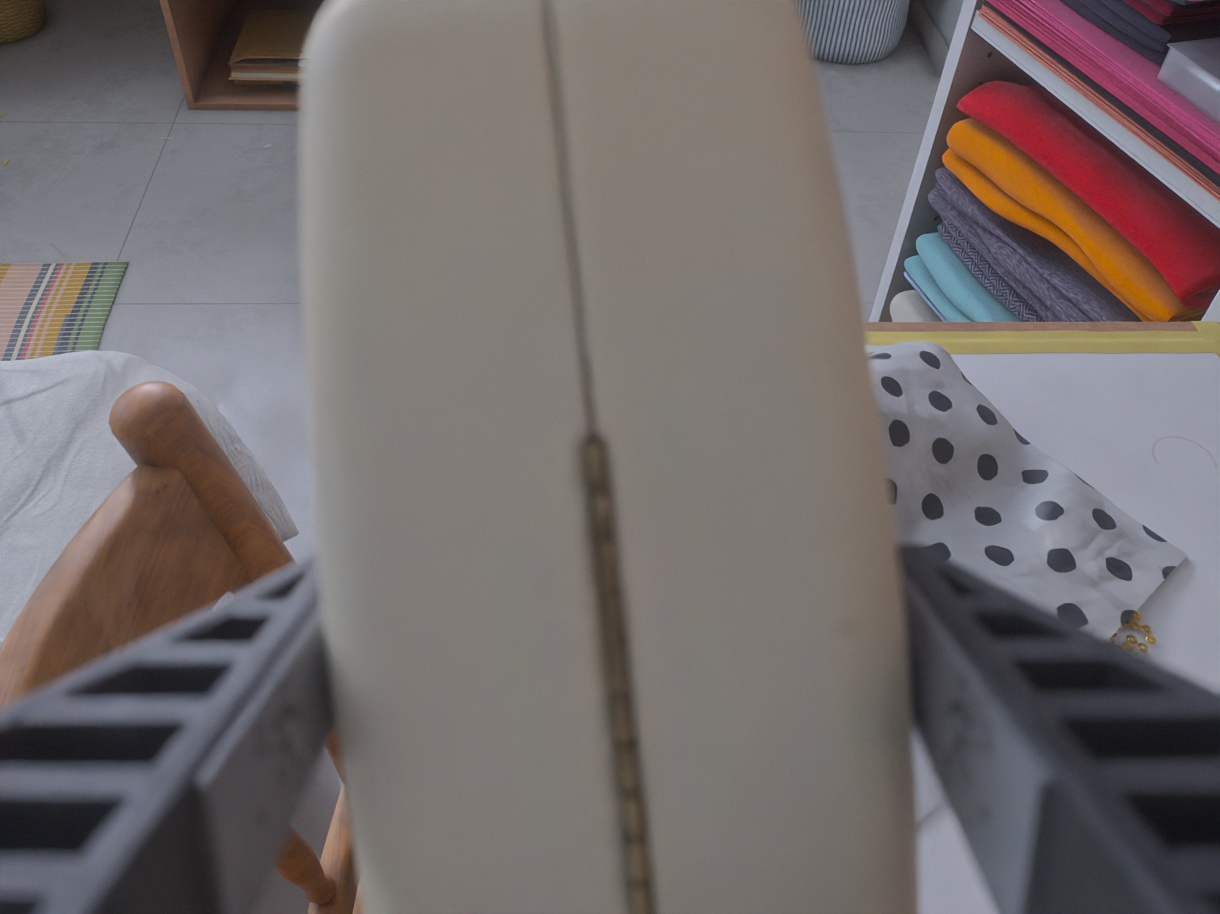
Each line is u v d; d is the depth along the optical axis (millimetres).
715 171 92
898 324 710
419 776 101
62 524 892
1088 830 72
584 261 93
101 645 409
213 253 1939
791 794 102
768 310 94
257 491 1188
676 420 95
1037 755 81
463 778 101
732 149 91
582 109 91
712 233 93
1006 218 1002
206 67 2346
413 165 91
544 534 97
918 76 2554
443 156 91
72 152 2134
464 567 97
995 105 1004
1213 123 776
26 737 86
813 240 94
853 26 2500
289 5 2585
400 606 98
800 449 96
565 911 103
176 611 459
